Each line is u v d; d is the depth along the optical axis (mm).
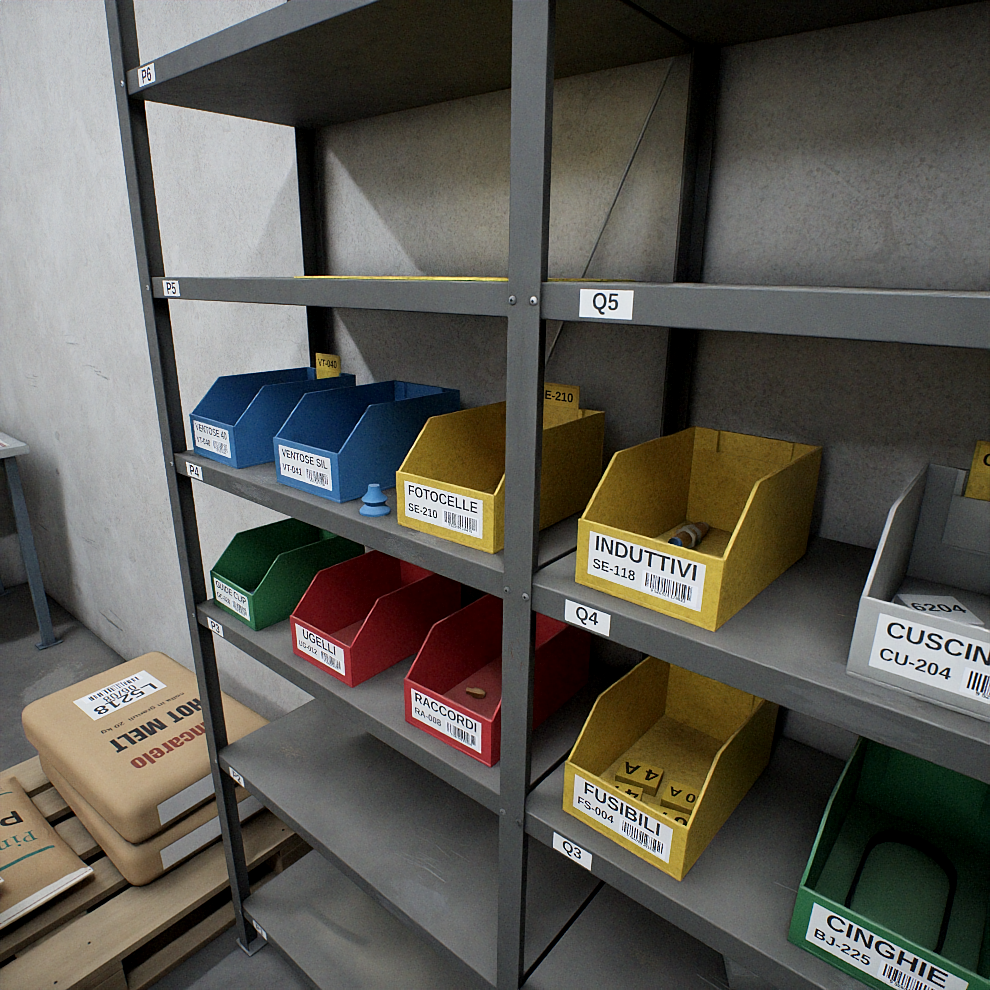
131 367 1985
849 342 756
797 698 529
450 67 842
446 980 1314
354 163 1192
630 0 626
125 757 1548
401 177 1129
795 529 708
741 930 628
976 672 466
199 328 1674
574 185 929
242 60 814
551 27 555
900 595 611
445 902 1025
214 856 1587
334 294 775
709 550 756
